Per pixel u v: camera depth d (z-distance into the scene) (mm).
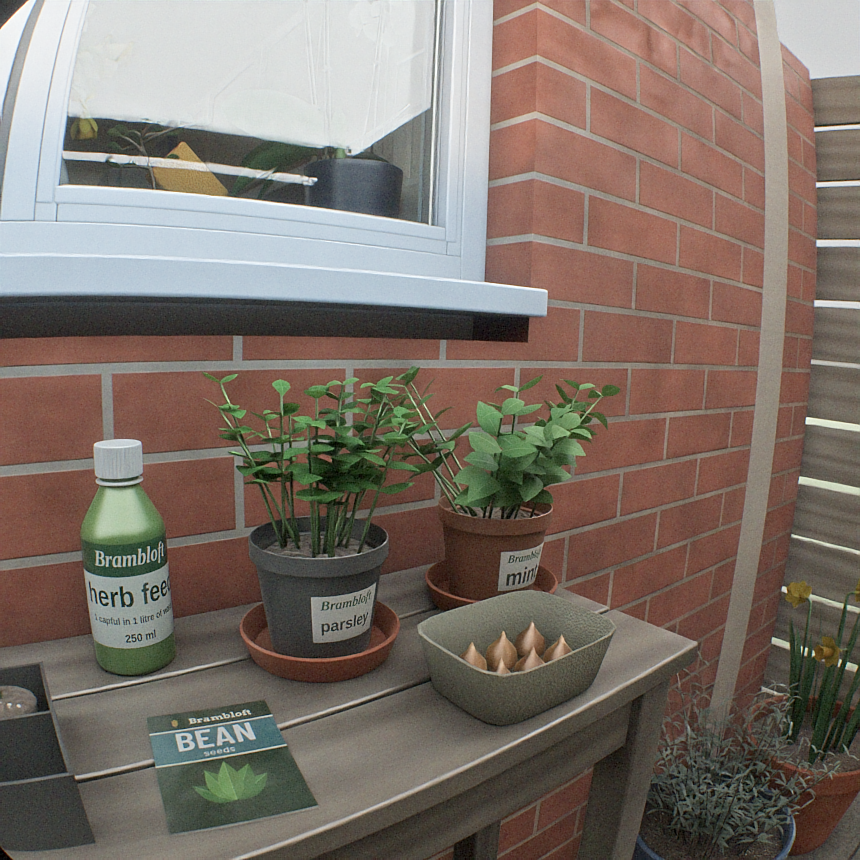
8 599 436
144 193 533
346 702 413
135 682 413
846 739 1064
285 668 431
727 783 953
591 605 589
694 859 860
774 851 849
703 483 1070
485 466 459
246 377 544
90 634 471
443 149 745
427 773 342
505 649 449
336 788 324
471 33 728
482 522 536
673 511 1018
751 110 1041
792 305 1229
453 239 761
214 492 540
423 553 698
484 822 393
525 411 511
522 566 555
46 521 452
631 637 522
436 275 752
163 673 428
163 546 430
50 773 289
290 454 389
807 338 1304
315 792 319
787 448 1302
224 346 527
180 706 389
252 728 371
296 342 569
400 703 416
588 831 526
